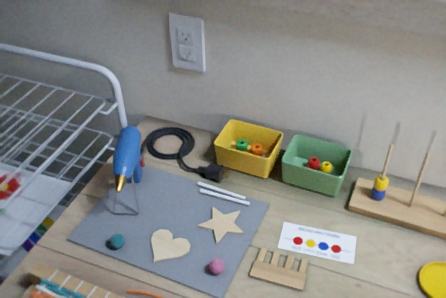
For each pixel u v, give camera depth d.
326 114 0.955
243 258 0.835
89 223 0.892
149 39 1.004
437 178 0.951
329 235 0.870
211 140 1.072
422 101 0.862
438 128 0.883
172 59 1.008
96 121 1.228
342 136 0.973
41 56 1.105
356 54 0.854
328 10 0.810
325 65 0.890
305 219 0.900
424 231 0.871
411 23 0.772
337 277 0.805
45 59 1.104
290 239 0.864
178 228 0.882
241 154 0.956
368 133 0.946
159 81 1.065
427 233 0.871
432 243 0.856
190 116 1.095
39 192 1.171
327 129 0.977
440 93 0.840
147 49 1.022
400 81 0.854
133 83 1.098
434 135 0.895
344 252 0.842
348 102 0.920
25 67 1.202
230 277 0.803
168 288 0.792
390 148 0.838
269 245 0.856
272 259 0.827
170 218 0.900
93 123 1.237
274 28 0.882
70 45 1.098
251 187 0.964
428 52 0.804
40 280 0.758
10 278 0.809
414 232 0.876
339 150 0.968
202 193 0.947
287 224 0.890
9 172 1.224
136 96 1.120
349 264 0.825
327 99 0.933
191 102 1.068
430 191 0.951
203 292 0.785
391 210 0.894
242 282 0.800
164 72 1.044
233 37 0.926
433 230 0.861
